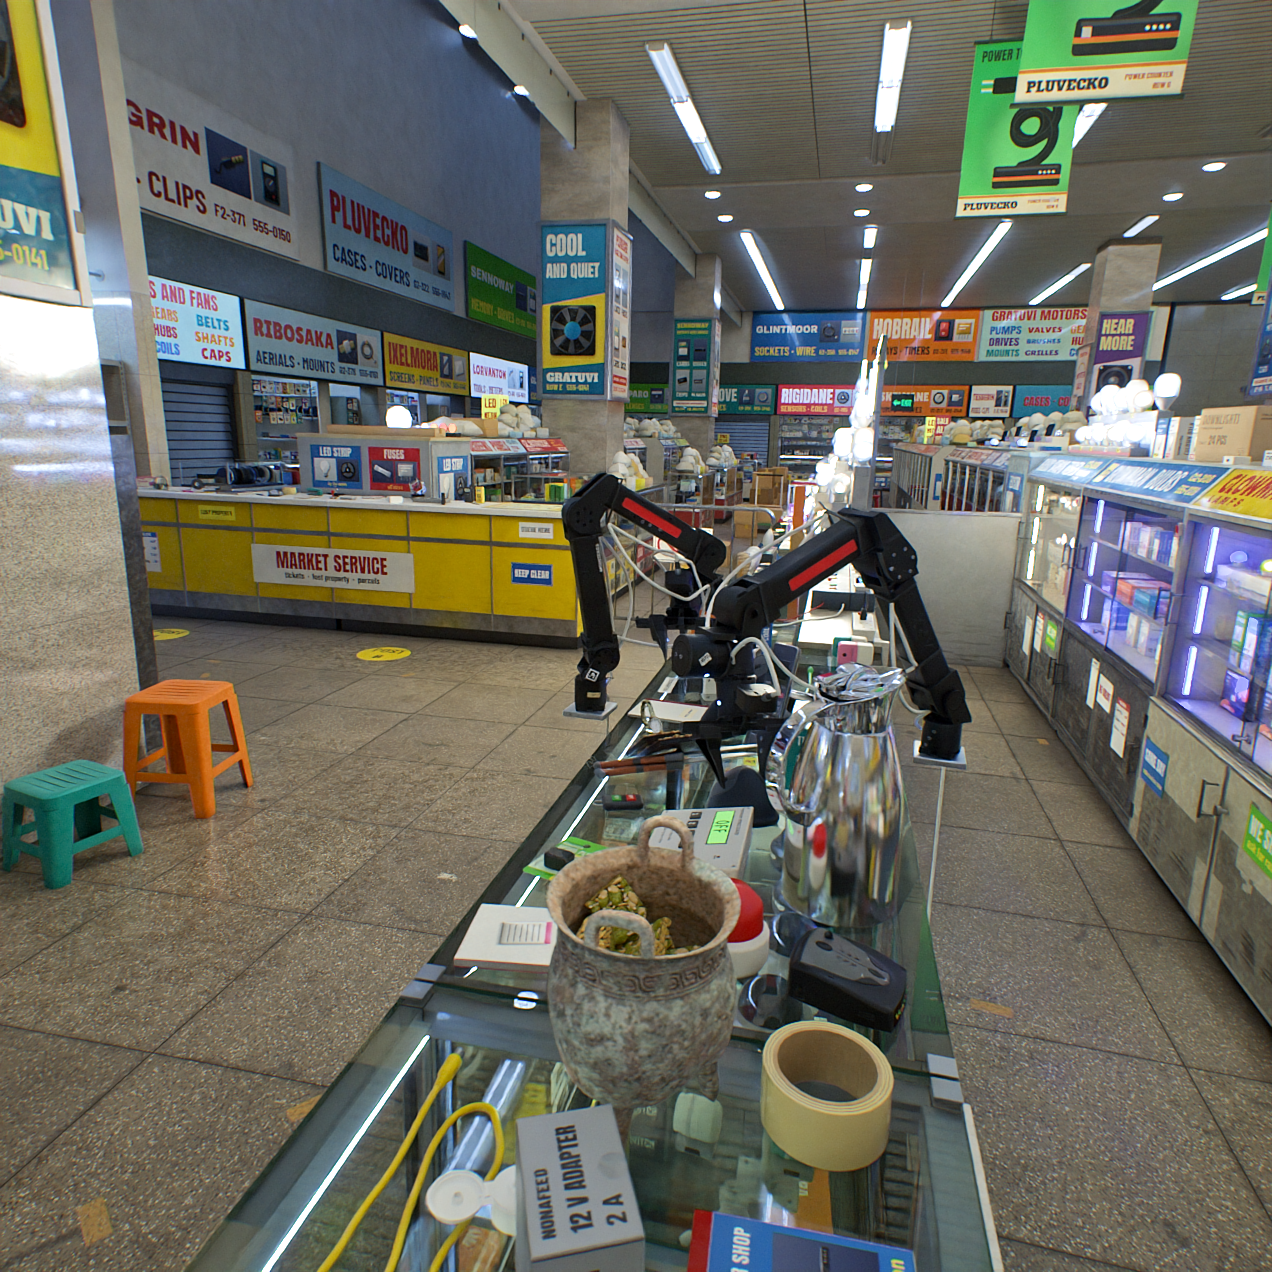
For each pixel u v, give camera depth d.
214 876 2.834
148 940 2.486
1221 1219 1.701
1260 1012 2.306
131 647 3.388
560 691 4.903
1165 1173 1.796
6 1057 2.041
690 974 0.575
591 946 0.560
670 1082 0.582
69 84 6.282
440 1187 0.586
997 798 3.591
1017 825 3.346
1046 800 3.587
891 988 0.789
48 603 3.028
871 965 0.809
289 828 3.173
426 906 2.675
